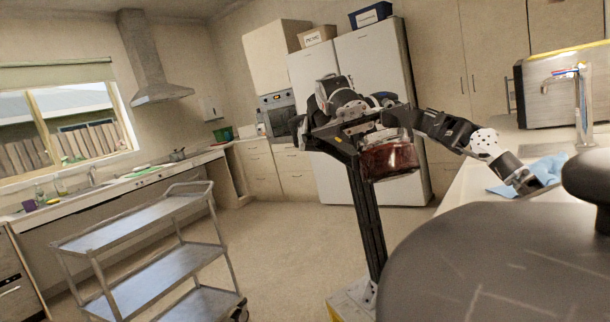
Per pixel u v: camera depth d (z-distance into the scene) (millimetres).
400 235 2532
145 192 3687
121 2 3363
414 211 2897
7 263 2387
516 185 630
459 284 73
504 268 73
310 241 2808
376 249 1104
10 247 2406
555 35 2115
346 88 504
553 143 1117
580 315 56
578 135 1004
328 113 520
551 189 130
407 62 2709
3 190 2795
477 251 83
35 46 3053
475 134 702
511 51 2278
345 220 3067
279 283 2276
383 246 1110
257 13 4088
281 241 2950
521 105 1319
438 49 2543
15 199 2867
